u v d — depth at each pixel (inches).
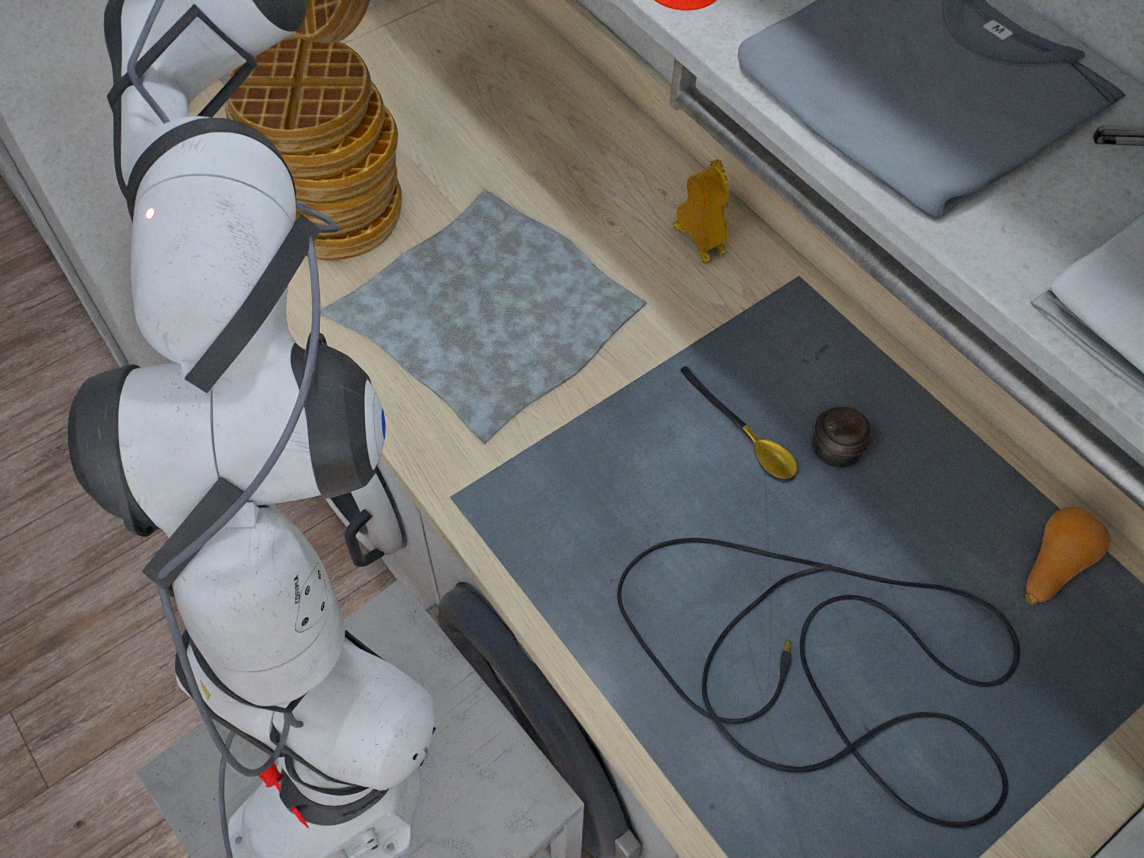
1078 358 33.24
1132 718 47.09
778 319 58.04
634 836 60.04
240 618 31.20
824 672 47.86
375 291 58.44
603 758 57.33
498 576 50.04
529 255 59.98
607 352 56.82
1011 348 52.08
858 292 58.09
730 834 44.28
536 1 70.00
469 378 55.59
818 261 59.54
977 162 36.53
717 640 48.33
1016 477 53.15
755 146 41.30
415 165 63.61
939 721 46.83
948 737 46.48
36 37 58.98
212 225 29.68
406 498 65.62
